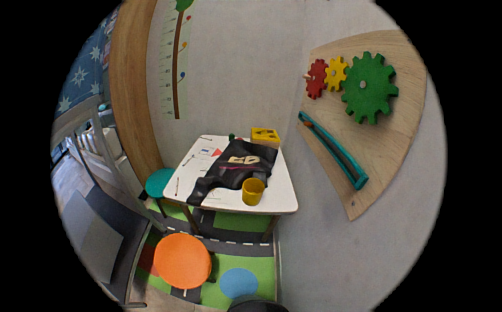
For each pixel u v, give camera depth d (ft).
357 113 0.564
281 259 1.618
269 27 1.335
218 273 1.474
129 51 0.931
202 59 1.731
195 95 2.155
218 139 2.381
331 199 0.907
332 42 0.662
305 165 1.562
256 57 1.726
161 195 1.795
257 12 1.132
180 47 1.511
